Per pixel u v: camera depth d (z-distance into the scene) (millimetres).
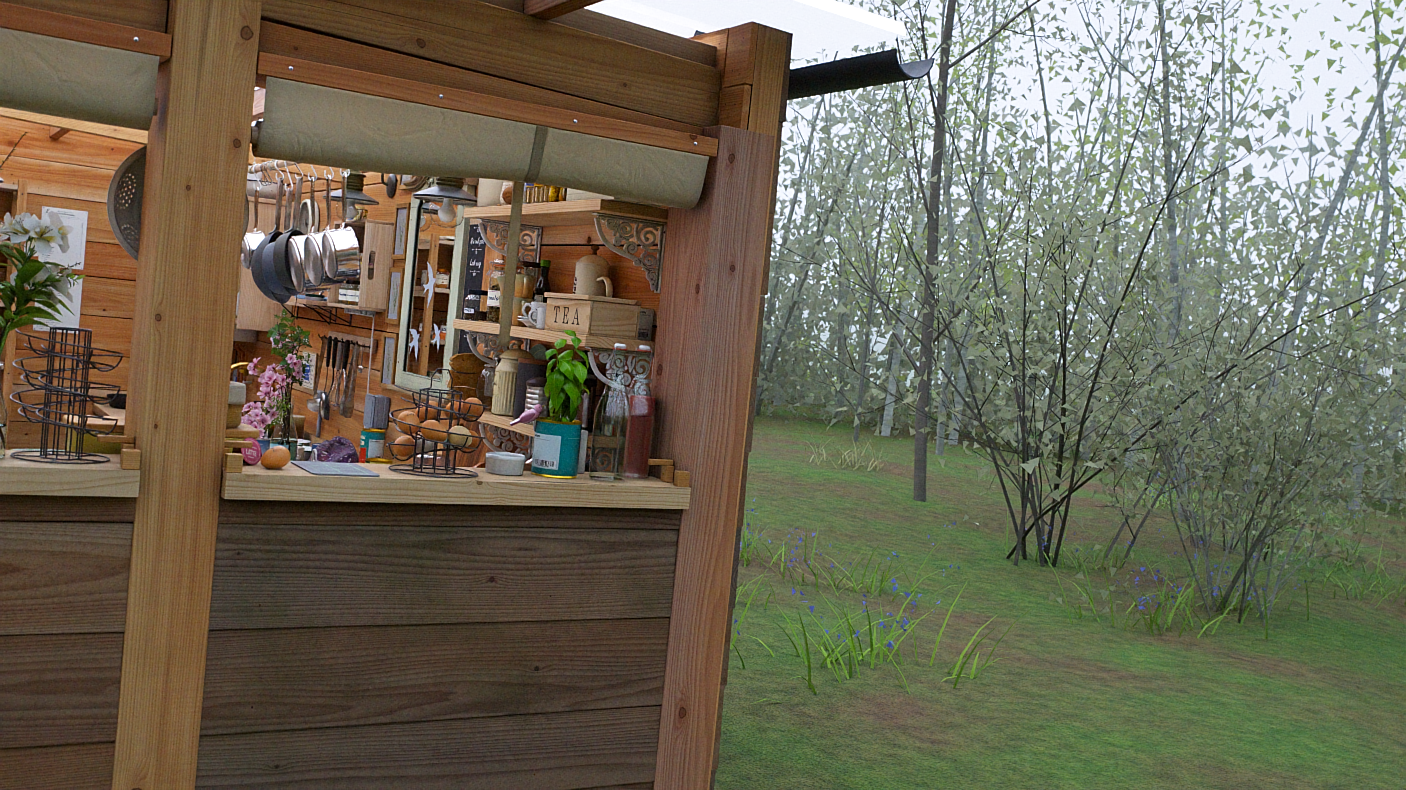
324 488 2562
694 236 3036
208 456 2477
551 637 2878
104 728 2432
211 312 2456
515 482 2763
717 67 3099
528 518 2823
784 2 2806
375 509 2653
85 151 6923
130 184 2627
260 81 2550
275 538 2559
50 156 6843
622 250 3203
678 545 3014
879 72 2993
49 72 2295
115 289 7055
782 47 3032
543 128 2756
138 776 2467
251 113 2460
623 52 2946
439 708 2759
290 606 2583
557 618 2878
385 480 2622
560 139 2784
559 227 3775
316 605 2609
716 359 3018
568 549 2880
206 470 2478
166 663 2474
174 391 2437
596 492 2861
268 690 2577
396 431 4845
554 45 2862
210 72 2418
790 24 2994
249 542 2535
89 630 2404
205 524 2486
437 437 2706
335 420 5492
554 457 2903
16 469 2290
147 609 2448
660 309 3148
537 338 3328
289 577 2579
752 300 3052
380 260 4951
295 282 4344
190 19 2392
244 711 2557
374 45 2673
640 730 3012
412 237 4733
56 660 2383
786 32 3033
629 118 2930
